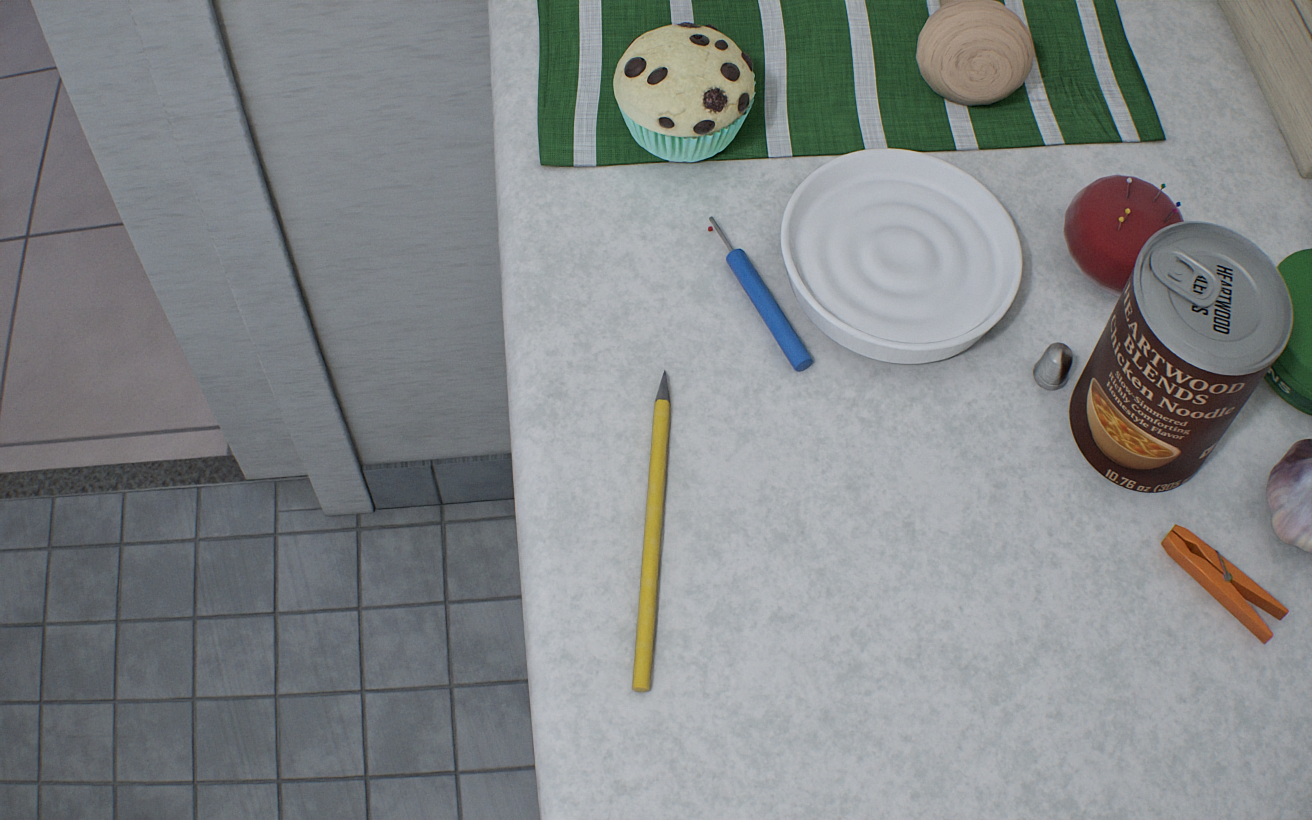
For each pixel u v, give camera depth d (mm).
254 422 1497
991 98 715
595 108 728
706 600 595
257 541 1580
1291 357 623
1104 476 623
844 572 601
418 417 1445
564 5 768
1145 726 564
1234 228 702
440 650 1519
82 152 1881
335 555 1574
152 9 892
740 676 577
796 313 668
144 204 1153
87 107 1036
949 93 717
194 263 1237
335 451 1465
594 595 595
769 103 733
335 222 1149
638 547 607
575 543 607
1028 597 595
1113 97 742
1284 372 634
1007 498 620
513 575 1566
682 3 771
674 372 651
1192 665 578
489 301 1276
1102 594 596
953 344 632
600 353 656
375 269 1213
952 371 653
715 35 688
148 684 1486
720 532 611
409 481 1550
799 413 641
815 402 644
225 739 1457
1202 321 536
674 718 568
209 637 1518
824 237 674
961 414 642
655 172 711
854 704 571
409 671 1505
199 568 1561
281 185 1098
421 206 1145
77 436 1646
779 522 613
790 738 563
